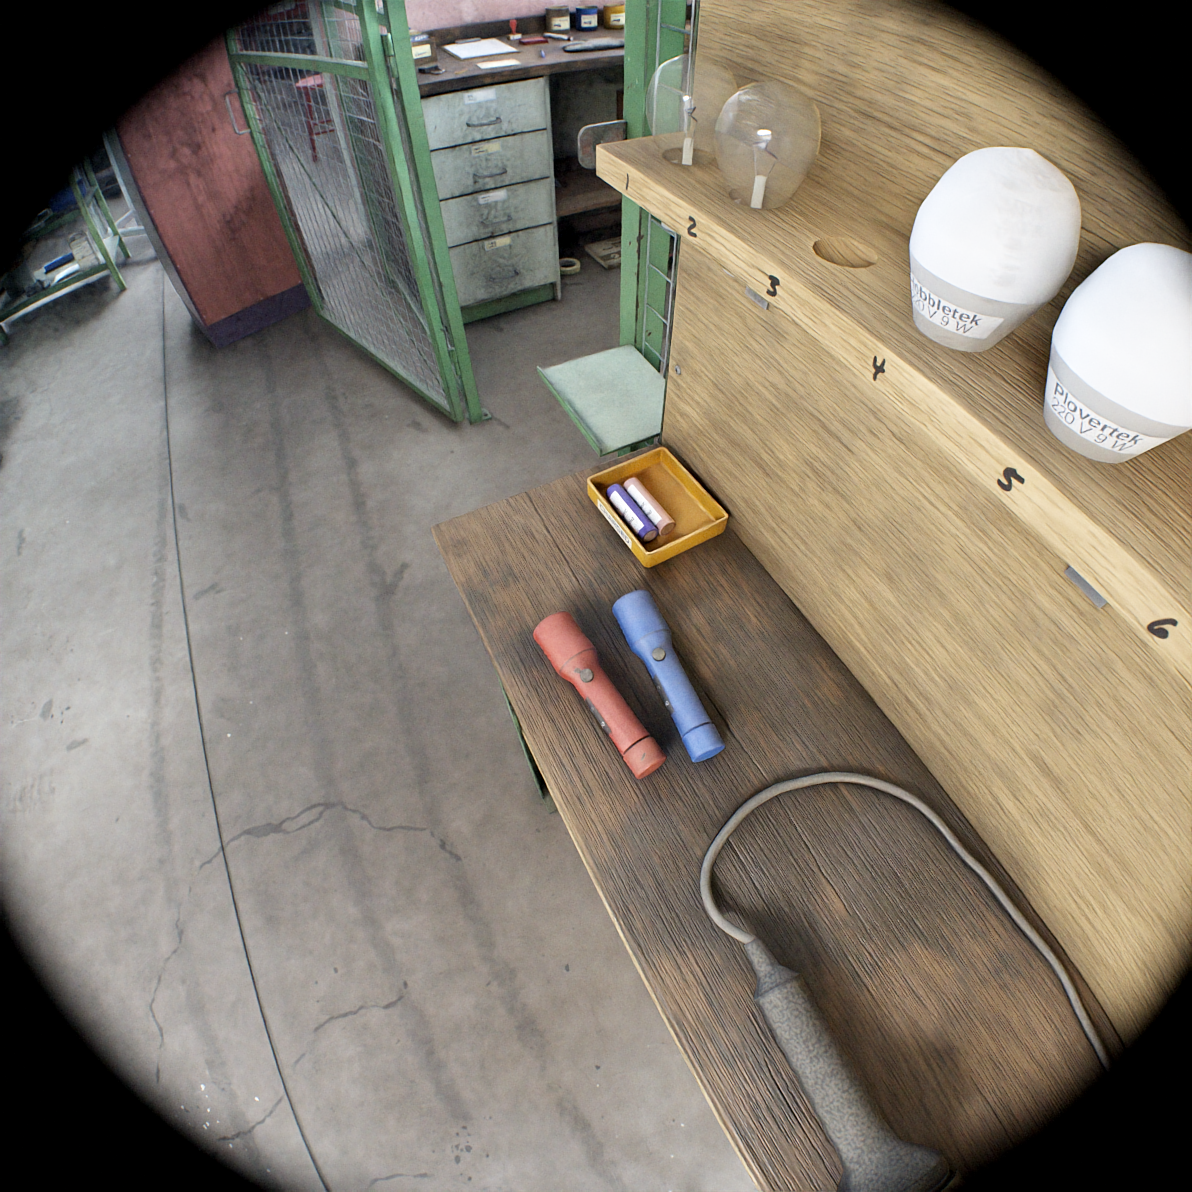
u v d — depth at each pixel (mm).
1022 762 344
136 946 1101
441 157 1759
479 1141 947
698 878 392
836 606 461
